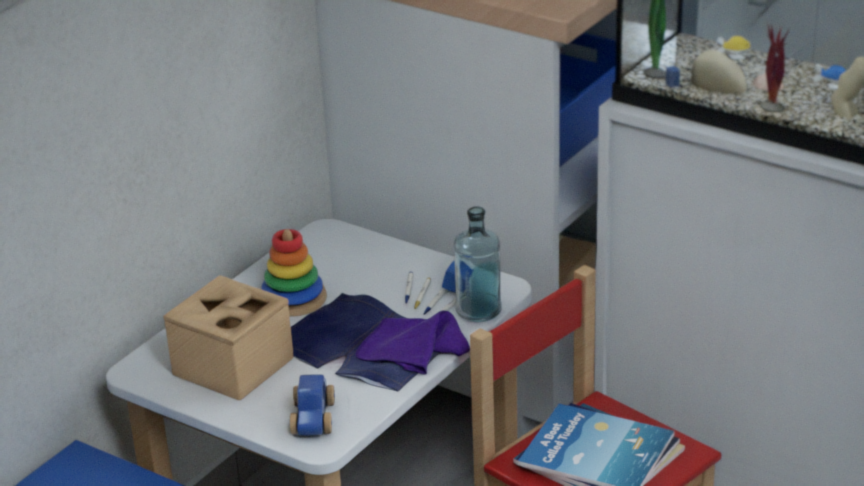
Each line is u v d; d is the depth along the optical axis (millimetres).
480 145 3264
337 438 2927
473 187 3325
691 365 3283
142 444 3166
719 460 3113
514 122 3194
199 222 3249
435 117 3291
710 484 3143
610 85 3511
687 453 3110
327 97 3416
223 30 3136
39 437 3090
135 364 3116
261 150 3326
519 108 3172
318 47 3364
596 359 3389
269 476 3615
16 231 2891
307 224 3514
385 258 3333
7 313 2933
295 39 3302
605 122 3102
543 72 3103
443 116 3279
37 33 2791
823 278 3027
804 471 3260
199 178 3210
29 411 3050
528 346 3081
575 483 3045
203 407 3011
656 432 3114
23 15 2757
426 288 3238
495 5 3090
